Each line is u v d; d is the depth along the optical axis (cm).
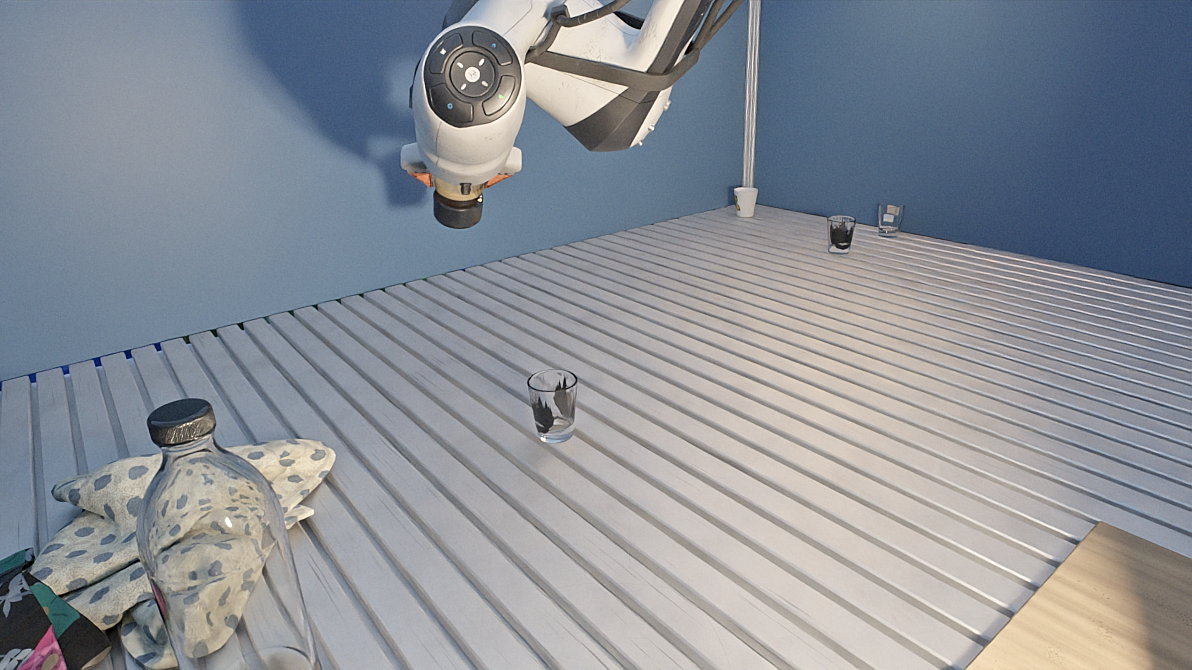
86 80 85.3
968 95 120.9
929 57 124.5
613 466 65.4
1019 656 41.9
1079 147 109.5
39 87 82.7
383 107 108.8
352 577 52.8
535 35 53.8
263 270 104.5
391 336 98.1
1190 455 62.6
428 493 62.6
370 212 112.1
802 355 86.2
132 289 94.6
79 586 50.2
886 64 131.1
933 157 128.6
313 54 100.6
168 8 88.5
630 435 71.3
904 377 79.6
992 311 96.9
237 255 101.7
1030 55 111.6
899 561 52.0
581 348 90.8
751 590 50.9
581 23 50.3
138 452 70.8
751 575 51.4
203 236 98.3
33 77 82.1
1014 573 50.3
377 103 108.1
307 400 82.8
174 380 89.4
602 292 110.5
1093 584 47.0
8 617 46.9
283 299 107.4
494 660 45.1
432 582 52.0
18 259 85.9
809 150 149.2
